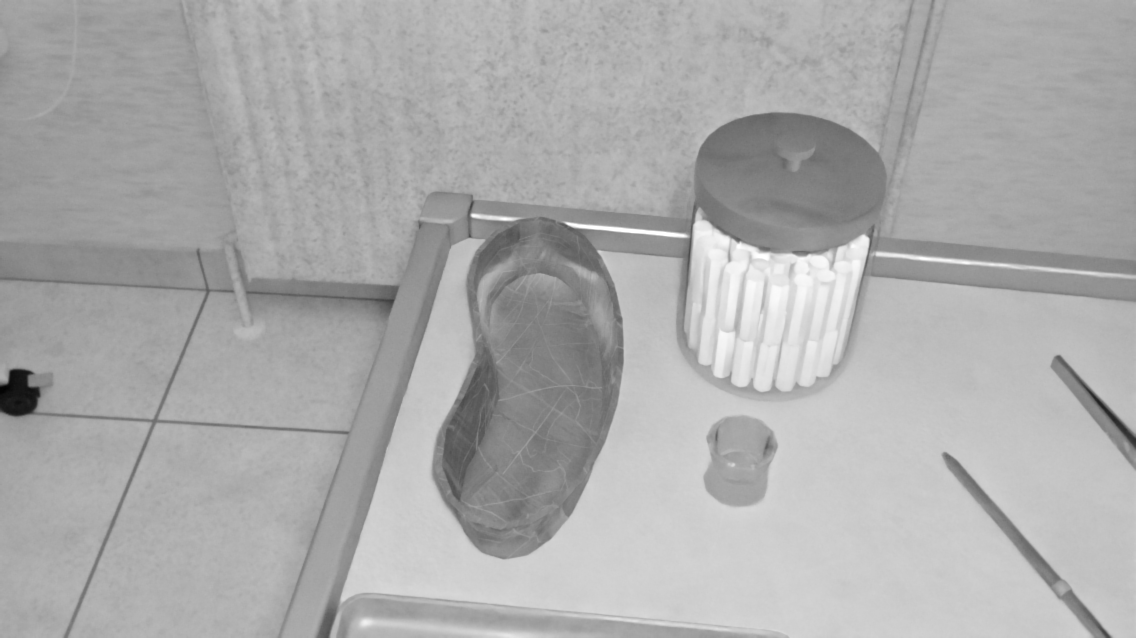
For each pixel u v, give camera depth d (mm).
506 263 657
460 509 520
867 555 546
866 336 642
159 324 1828
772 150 571
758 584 535
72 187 1769
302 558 1538
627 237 681
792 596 531
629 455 586
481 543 536
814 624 521
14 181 1769
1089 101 1541
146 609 1485
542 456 583
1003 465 582
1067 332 645
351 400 1723
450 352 633
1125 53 1491
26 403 1687
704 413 604
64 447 1662
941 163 1623
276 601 1494
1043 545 550
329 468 1638
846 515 561
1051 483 575
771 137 578
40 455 1652
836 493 570
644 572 539
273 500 1601
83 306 1855
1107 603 529
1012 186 1640
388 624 515
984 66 1519
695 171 566
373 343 1802
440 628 514
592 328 641
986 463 583
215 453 1656
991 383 619
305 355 1784
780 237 537
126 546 1549
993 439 593
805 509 564
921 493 570
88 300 1864
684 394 613
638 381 619
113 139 1702
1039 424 600
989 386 618
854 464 582
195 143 1696
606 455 586
